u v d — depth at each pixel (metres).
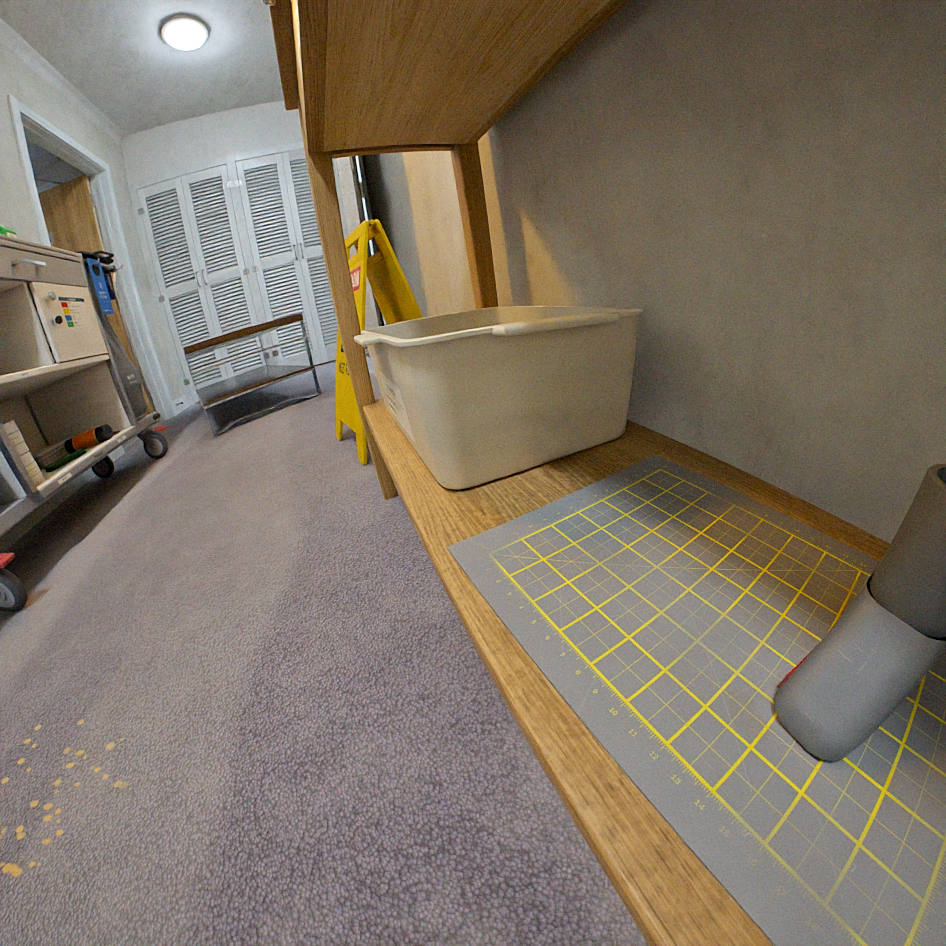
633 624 0.161
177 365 2.498
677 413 0.375
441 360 0.249
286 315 2.741
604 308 0.348
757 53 0.136
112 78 1.041
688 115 0.212
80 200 1.412
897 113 0.089
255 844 0.189
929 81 0.067
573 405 0.312
